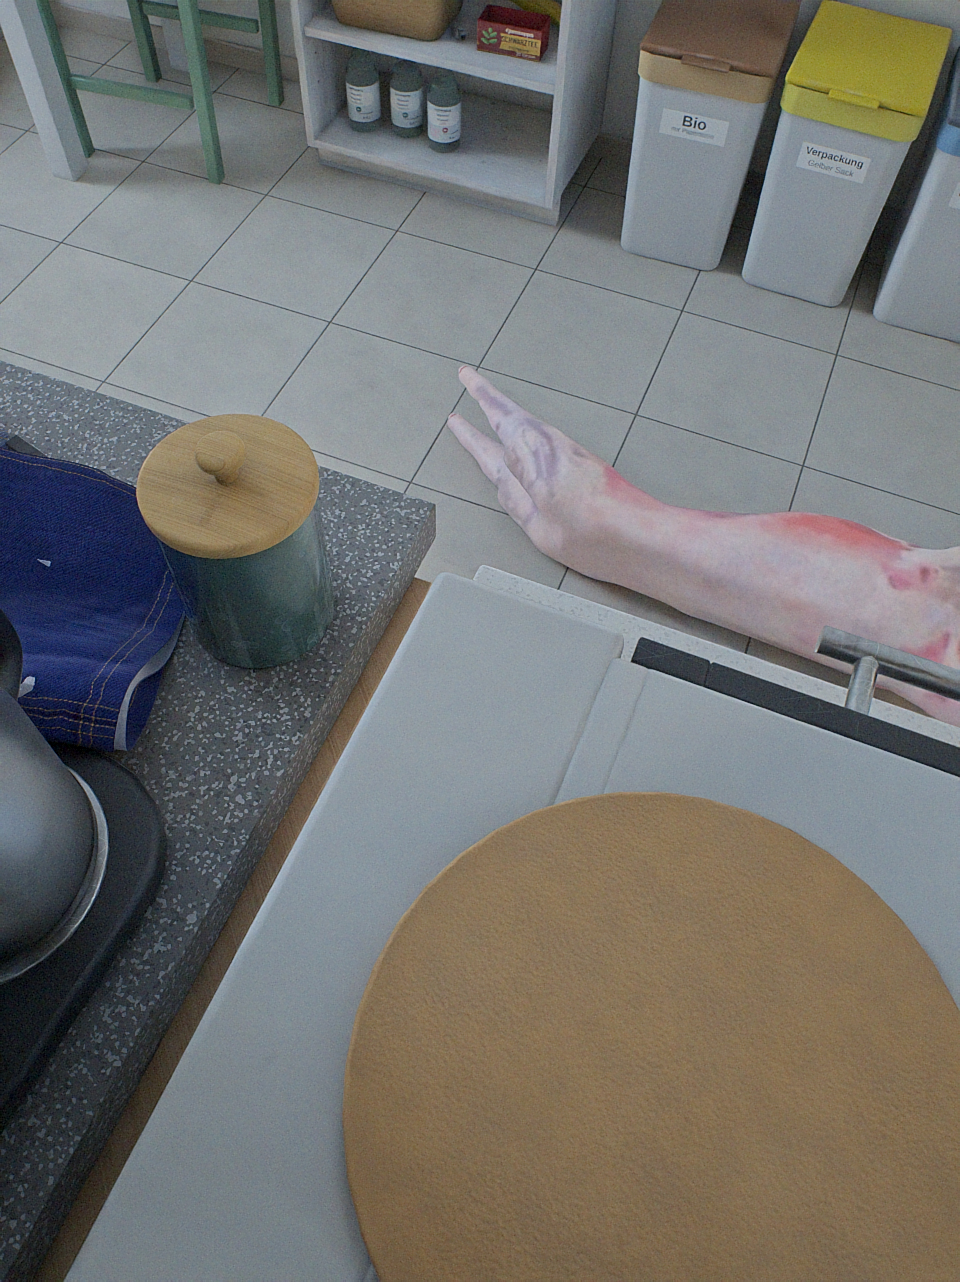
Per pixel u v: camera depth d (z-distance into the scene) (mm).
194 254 2214
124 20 2640
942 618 1523
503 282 2186
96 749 560
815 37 1881
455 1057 286
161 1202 273
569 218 2312
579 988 297
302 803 613
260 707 604
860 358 2087
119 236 2242
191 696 607
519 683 363
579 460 1674
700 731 355
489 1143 275
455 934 305
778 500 1875
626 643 693
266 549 526
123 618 620
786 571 1565
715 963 302
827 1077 285
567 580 1766
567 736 352
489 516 1838
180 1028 542
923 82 1806
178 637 627
